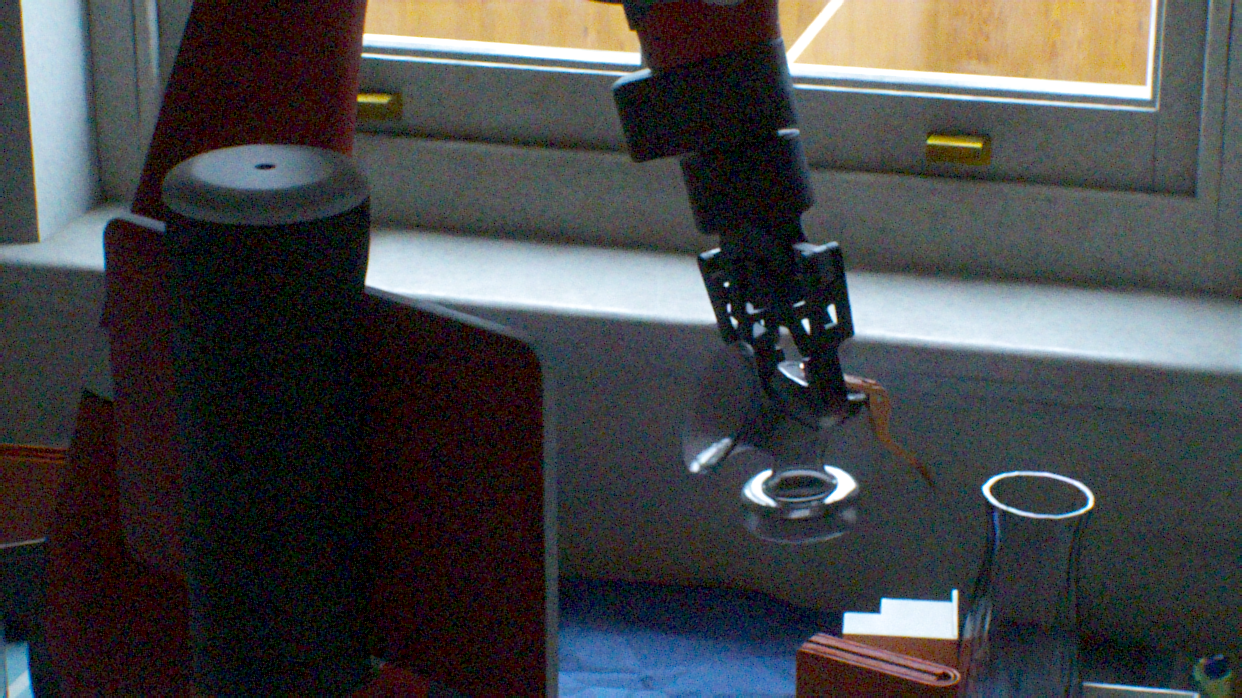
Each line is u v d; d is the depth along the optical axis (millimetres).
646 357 2228
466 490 1227
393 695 1345
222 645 1268
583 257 2313
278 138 1451
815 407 1865
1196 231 2221
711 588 2243
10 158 2332
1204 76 2186
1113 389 2119
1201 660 1964
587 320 2207
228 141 1446
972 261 2273
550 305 2218
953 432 2203
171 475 1349
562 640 2164
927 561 2242
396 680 1350
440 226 2378
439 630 1261
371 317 1240
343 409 1240
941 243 2275
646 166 2316
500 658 1243
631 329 2199
